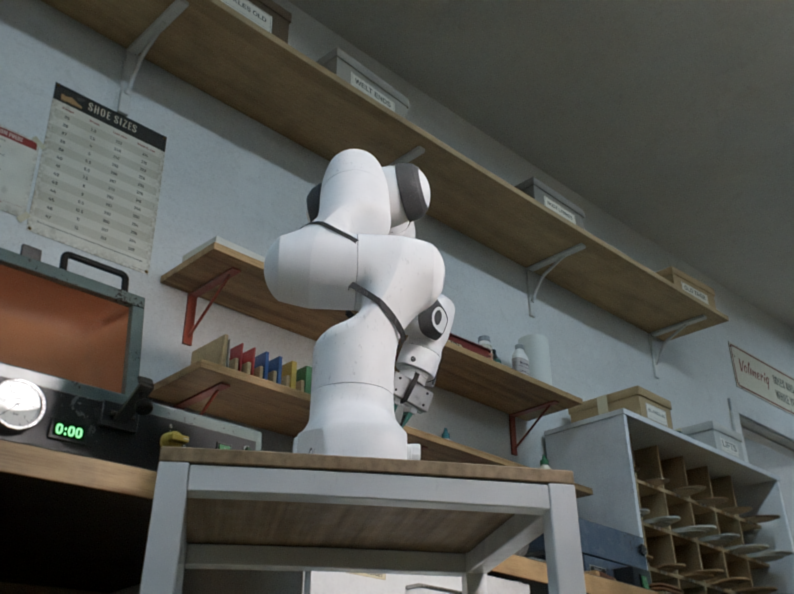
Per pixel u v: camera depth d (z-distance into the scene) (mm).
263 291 2331
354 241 1269
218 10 2352
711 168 3866
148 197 2356
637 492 3081
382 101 2748
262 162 2693
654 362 3968
